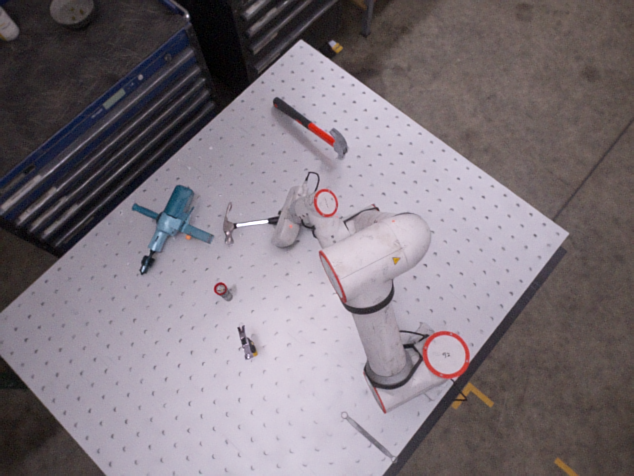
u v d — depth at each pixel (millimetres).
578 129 2521
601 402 2089
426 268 1474
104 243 1515
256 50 2086
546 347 2167
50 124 1484
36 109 1502
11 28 1559
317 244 1503
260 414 1346
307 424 1336
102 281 1475
